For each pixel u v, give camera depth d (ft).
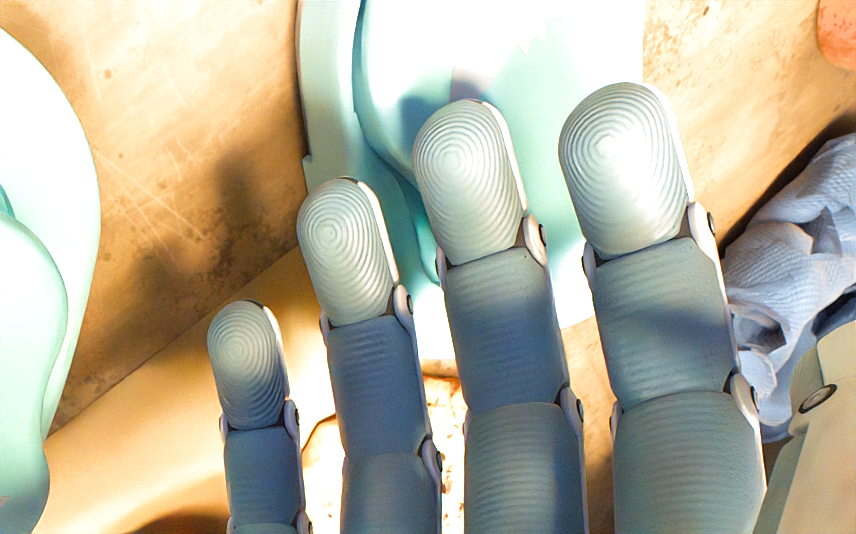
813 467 0.267
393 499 0.424
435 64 0.433
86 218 0.448
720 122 0.692
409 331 0.442
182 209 0.541
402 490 0.426
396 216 0.538
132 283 0.560
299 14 0.486
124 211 0.525
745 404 0.352
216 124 0.514
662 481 0.344
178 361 0.617
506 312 0.406
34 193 0.437
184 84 0.490
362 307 0.429
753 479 0.335
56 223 0.448
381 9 0.417
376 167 0.503
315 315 0.643
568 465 0.394
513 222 0.400
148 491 0.690
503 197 0.393
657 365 0.362
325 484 0.719
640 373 0.368
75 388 0.595
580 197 0.367
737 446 0.340
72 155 0.424
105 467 0.653
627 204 0.354
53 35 0.445
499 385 0.415
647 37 0.606
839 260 0.719
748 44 0.650
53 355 0.411
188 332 0.604
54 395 0.512
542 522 0.379
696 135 0.690
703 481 0.335
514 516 0.385
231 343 0.417
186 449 0.677
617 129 0.341
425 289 0.598
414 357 0.444
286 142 0.541
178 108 0.498
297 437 0.453
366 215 0.407
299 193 0.569
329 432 0.712
